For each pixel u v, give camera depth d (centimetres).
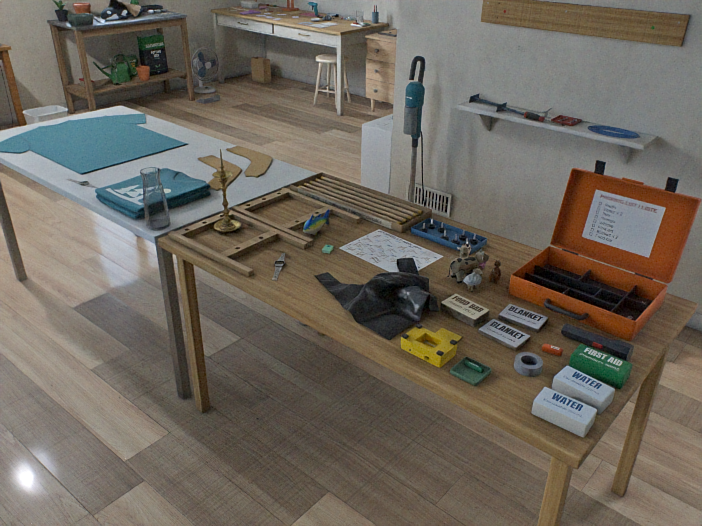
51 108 514.5
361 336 169.6
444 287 191.9
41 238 380.3
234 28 713.8
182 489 220.5
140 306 318.5
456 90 347.2
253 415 252.2
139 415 251.7
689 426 251.2
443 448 238.4
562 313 175.4
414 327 173.5
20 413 252.2
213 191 252.7
